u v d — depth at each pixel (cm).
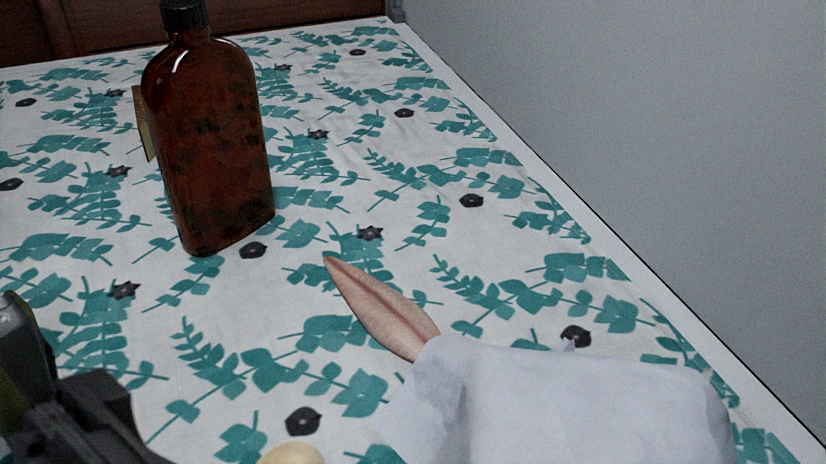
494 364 38.0
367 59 87.9
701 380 37.9
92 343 47.7
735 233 45.1
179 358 46.7
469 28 78.2
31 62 117.6
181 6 44.0
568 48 59.4
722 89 43.3
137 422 42.4
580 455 33.0
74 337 48.2
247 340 48.2
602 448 33.2
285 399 44.1
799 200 39.4
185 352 47.2
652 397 35.9
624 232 57.5
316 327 49.3
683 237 50.3
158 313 50.2
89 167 66.3
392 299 50.2
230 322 49.6
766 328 44.2
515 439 33.7
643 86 50.8
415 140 71.2
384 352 47.4
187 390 44.5
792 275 41.2
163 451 40.8
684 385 37.0
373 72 84.7
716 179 45.6
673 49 46.8
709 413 35.9
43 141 70.3
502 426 34.3
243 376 45.5
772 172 40.9
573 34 58.1
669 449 33.2
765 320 44.2
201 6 44.9
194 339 48.2
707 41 43.6
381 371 46.1
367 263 55.1
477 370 38.0
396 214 60.6
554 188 64.4
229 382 45.1
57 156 67.9
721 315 48.2
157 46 91.0
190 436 41.7
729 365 46.9
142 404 43.5
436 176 65.7
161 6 44.3
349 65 86.3
